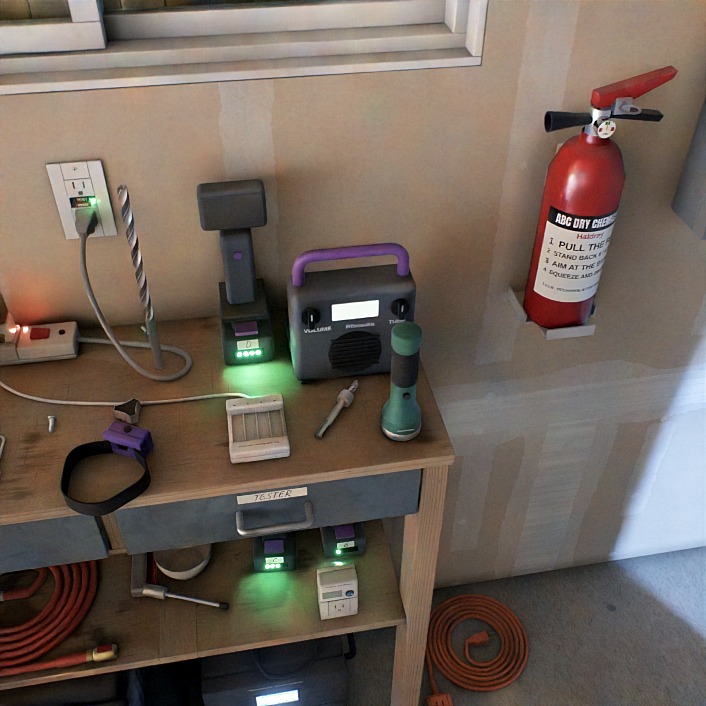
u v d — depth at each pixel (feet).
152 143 3.319
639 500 5.789
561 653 5.677
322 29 3.412
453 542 5.710
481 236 3.949
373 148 3.520
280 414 3.374
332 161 3.526
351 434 3.330
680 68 3.535
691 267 4.347
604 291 4.348
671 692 5.458
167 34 3.306
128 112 3.214
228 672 4.834
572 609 5.951
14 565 3.230
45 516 3.039
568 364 4.684
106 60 3.190
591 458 5.342
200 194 3.268
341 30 3.403
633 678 5.535
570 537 5.951
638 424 5.189
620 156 3.435
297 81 3.256
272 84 3.246
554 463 5.303
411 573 3.875
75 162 3.297
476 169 3.688
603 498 5.686
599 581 6.141
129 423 3.373
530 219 3.934
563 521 5.790
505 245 4.013
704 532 6.262
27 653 4.001
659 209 4.040
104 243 3.590
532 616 5.904
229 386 3.557
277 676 4.777
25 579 4.347
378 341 3.450
